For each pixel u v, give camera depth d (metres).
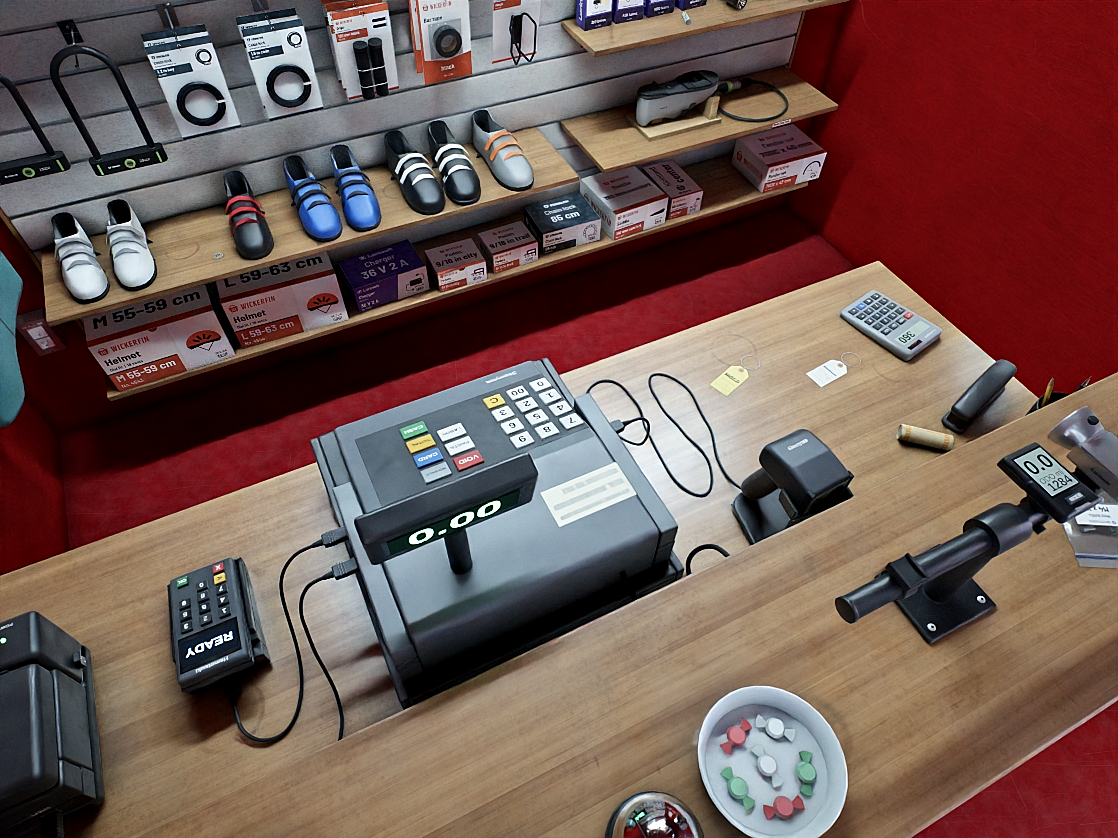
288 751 0.827
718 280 2.727
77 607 0.930
